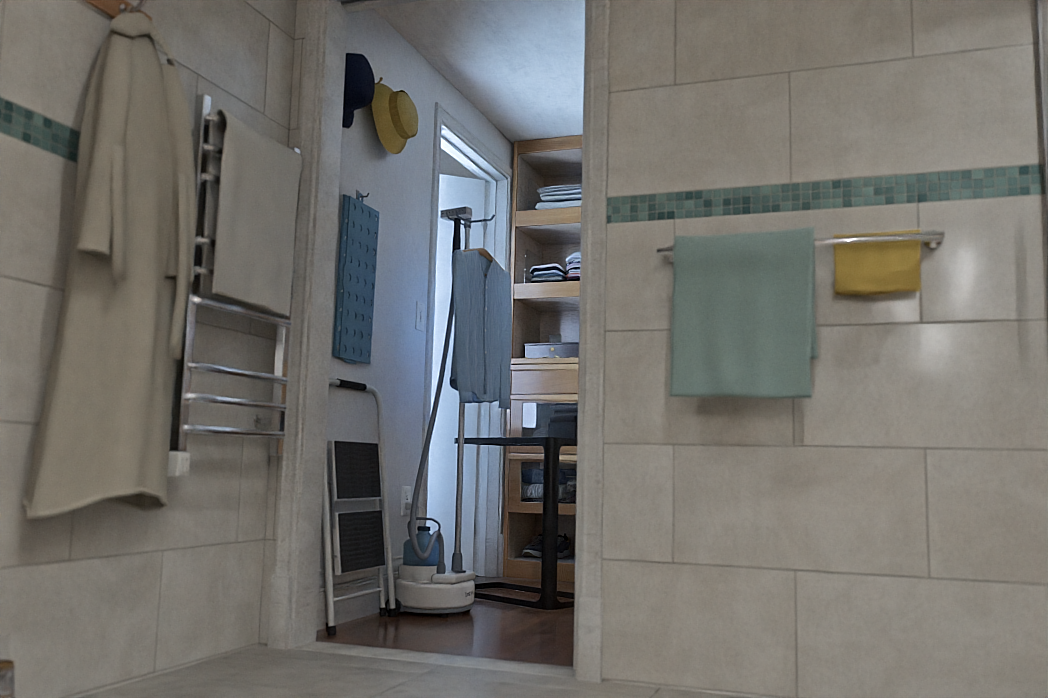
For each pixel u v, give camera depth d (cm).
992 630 209.3
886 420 222.4
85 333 199.2
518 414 463.8
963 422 216.7
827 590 222.0
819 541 224.0
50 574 202.5
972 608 211.2
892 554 218.2
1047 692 204.1
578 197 471.3
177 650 239.9
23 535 196.1
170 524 238.4
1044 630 205.8
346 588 316.1
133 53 214.0
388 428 351.3
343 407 320.5
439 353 460.6
